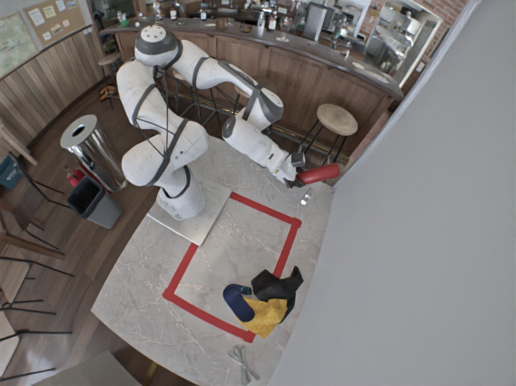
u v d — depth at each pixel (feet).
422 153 1.017
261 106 1.623
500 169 0.371
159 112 1.336
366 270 1.194
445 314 0.415
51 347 2.195
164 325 1.675
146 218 2.319
